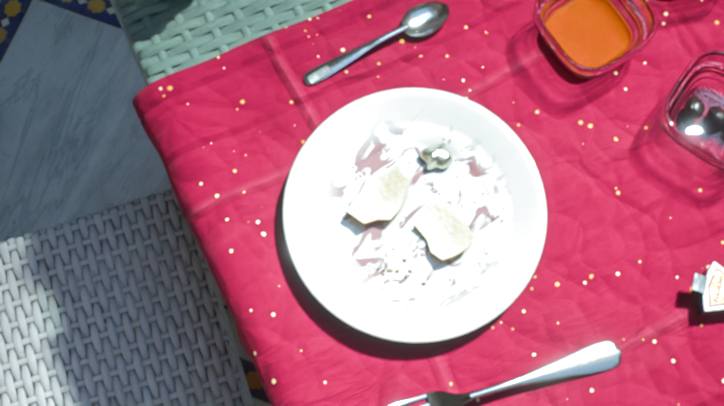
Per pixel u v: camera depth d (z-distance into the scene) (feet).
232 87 3.003
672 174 2.943
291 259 2.855
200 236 2.885
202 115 2.960
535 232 2.827
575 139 2.970
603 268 2.864
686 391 2.770
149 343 3.812
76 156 5.570
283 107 2.989
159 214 3.946
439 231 2.855
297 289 2.829
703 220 2.906
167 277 3.876
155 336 3.813
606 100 3.005
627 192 2.927
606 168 2.947
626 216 2.907
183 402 3.753
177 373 3.779
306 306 2.817
